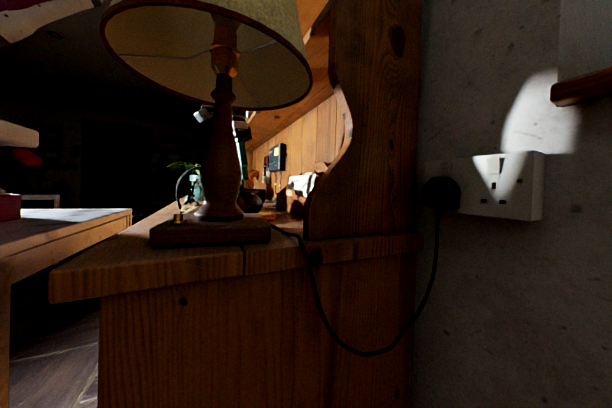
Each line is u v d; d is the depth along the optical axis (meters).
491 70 0.333
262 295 0.278
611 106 0.234
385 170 0.384
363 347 0.358
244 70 0.447
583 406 0.245
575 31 0.296
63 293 0.186
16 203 0.398
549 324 0.271
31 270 0.291
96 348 1.212
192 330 0.242
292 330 0.298
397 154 0.396
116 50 0.285
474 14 0.357
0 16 0.361
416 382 0.434
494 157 0.297
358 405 0.356
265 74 0.444
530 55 0.294
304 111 0.831
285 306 0.292
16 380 1.003
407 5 0.399
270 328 0.284
